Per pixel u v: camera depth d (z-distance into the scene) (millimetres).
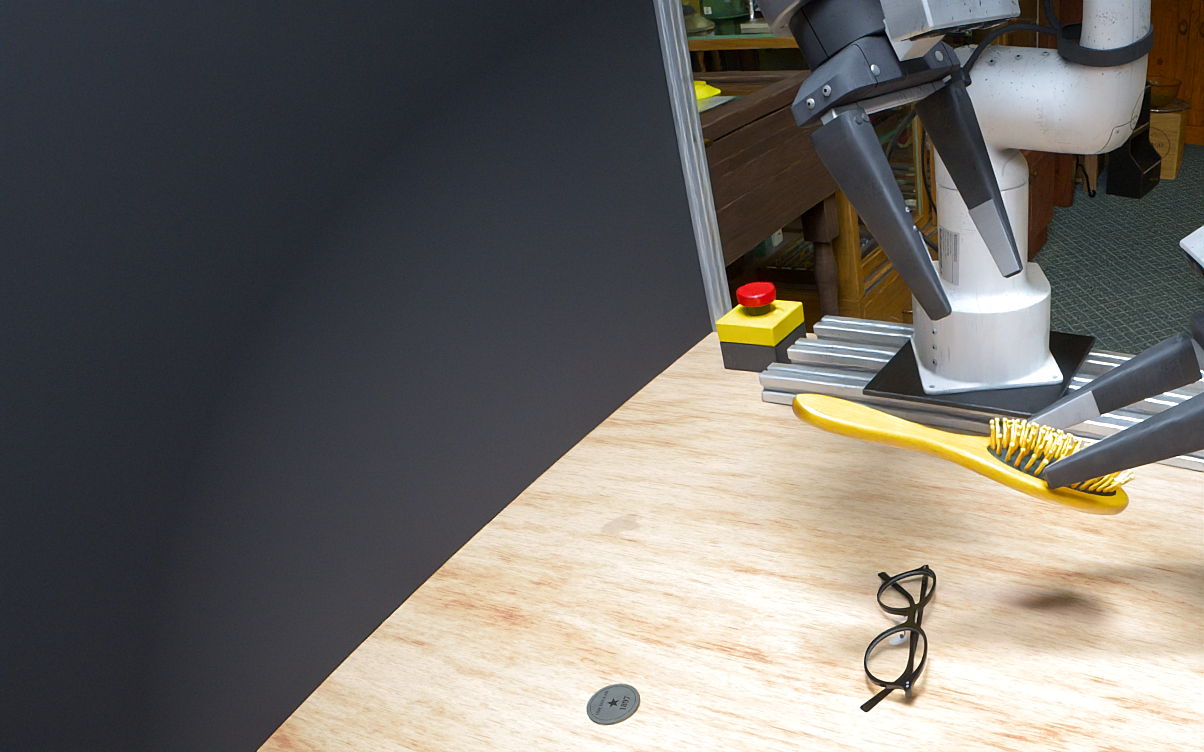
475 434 731
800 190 1394
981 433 851
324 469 599
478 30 595
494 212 675
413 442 671
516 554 742
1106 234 3257
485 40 605
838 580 708
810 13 414
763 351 922
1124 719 611
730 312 928
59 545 431
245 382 520
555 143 711
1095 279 2950
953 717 613
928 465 815
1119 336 2648
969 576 710
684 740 602
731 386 926
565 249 765
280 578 587
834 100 415
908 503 776
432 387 673
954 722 610
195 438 497
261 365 527
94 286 409
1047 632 667
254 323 513
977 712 616
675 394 919
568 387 824
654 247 880
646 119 805
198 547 519
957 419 848
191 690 537
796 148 1345
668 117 834
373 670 652
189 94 420
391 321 617
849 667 645
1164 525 754
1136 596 694
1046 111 651
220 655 554
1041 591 698
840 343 920
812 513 768
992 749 595
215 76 430
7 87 329
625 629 675
